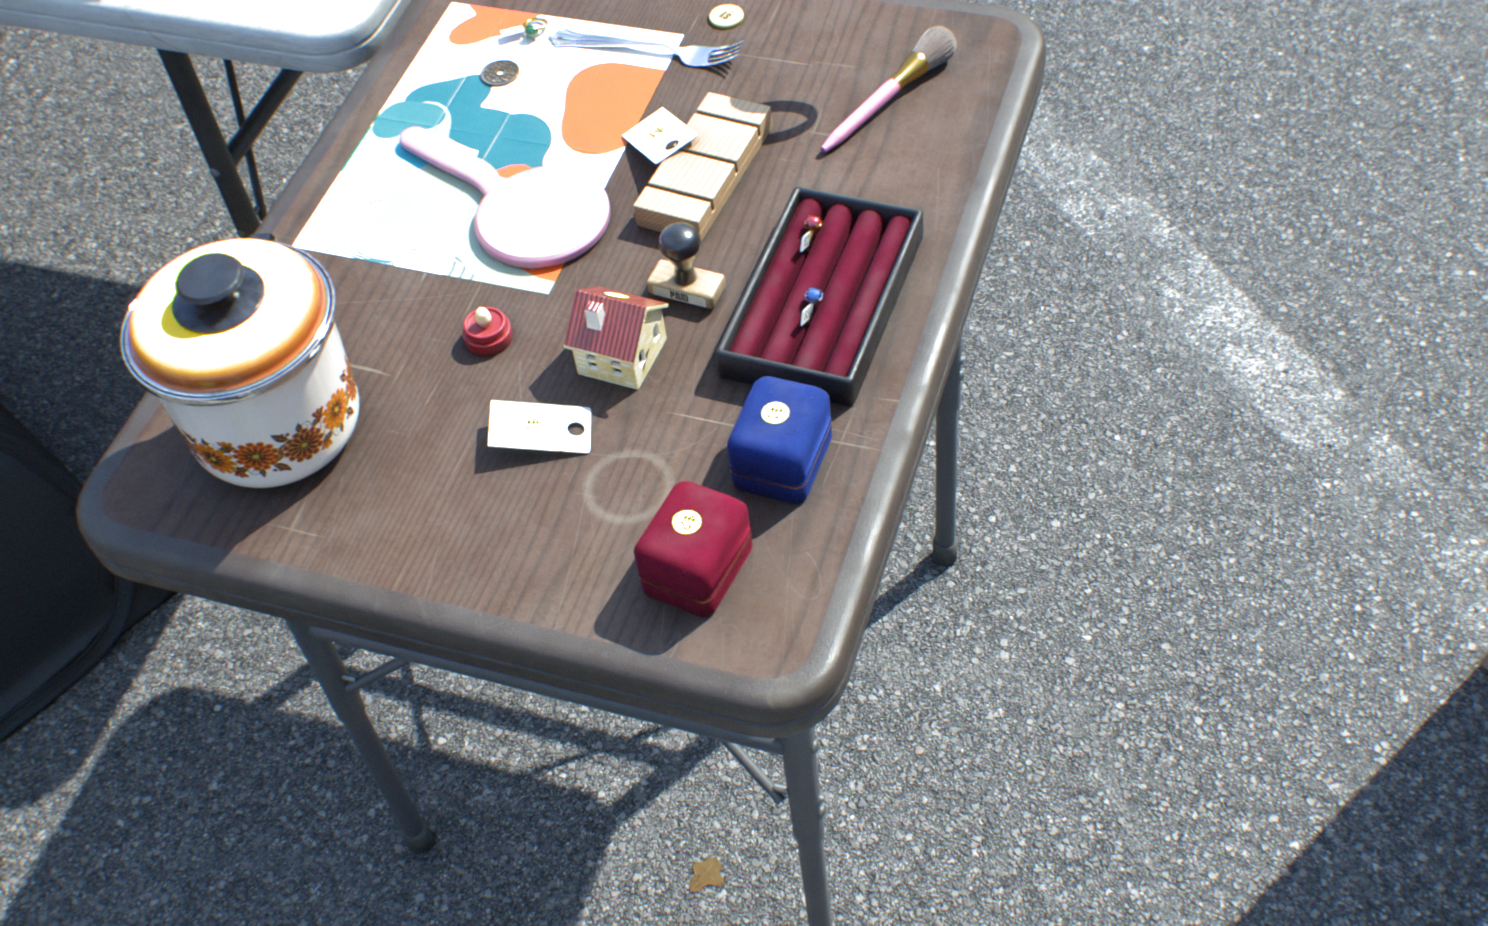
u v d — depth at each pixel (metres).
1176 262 2.358
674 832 1.900
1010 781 1.901
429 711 2.024
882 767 1.926
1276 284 2.317
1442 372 2.199
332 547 1.260
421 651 1.244
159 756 2.019
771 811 1.905
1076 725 1.936
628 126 1.517
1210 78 2.582
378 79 1.590
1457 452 2.120
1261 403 2.194
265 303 1.207
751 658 1.169
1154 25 2.669
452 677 2.050
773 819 1.899
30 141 2.741
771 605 1.194
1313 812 1.847
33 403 2.388
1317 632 1.982
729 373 1.318
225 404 1.185
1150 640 1.995
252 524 1.280
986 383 2.256
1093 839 1.851
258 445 1.237
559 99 1.548
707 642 1.180
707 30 1.591
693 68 1.559
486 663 1.224
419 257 1.439
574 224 1.428
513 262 1.414
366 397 1.348
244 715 2.043
